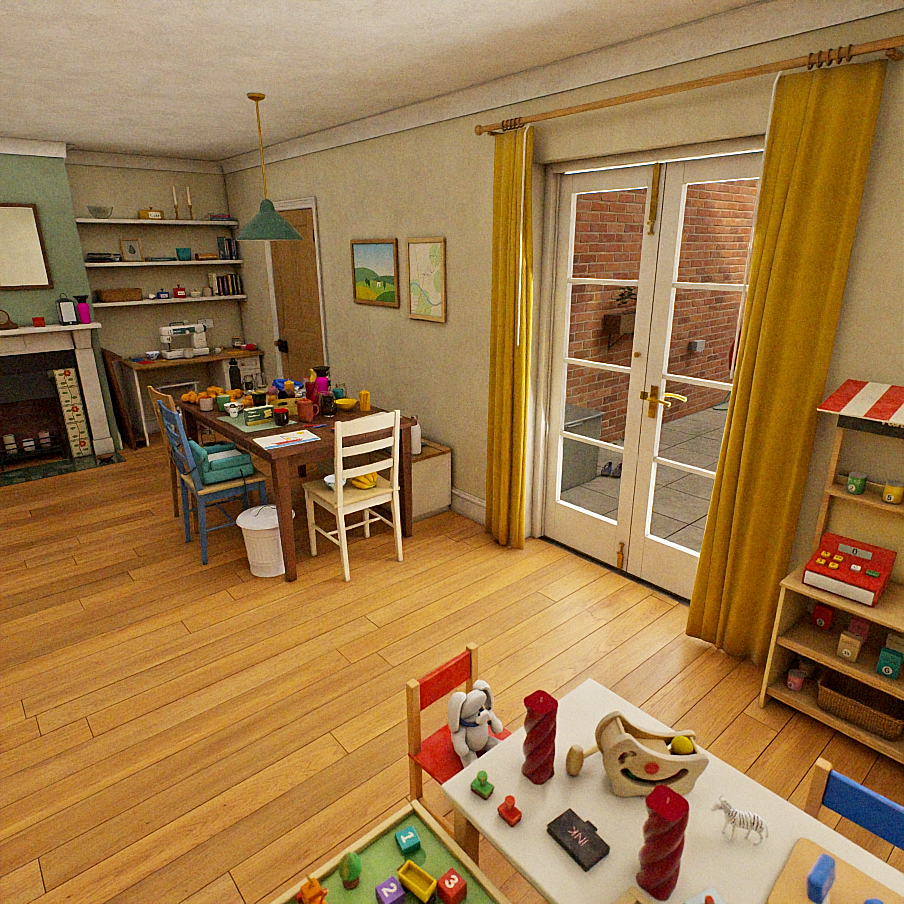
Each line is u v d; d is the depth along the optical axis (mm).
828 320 2069
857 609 1983
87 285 4935
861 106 1885
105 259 5125
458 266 3553
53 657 2652
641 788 1317
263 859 1768
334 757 2120
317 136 4288
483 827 1261
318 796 1970
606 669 2549
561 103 2789
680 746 1320
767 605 2427
